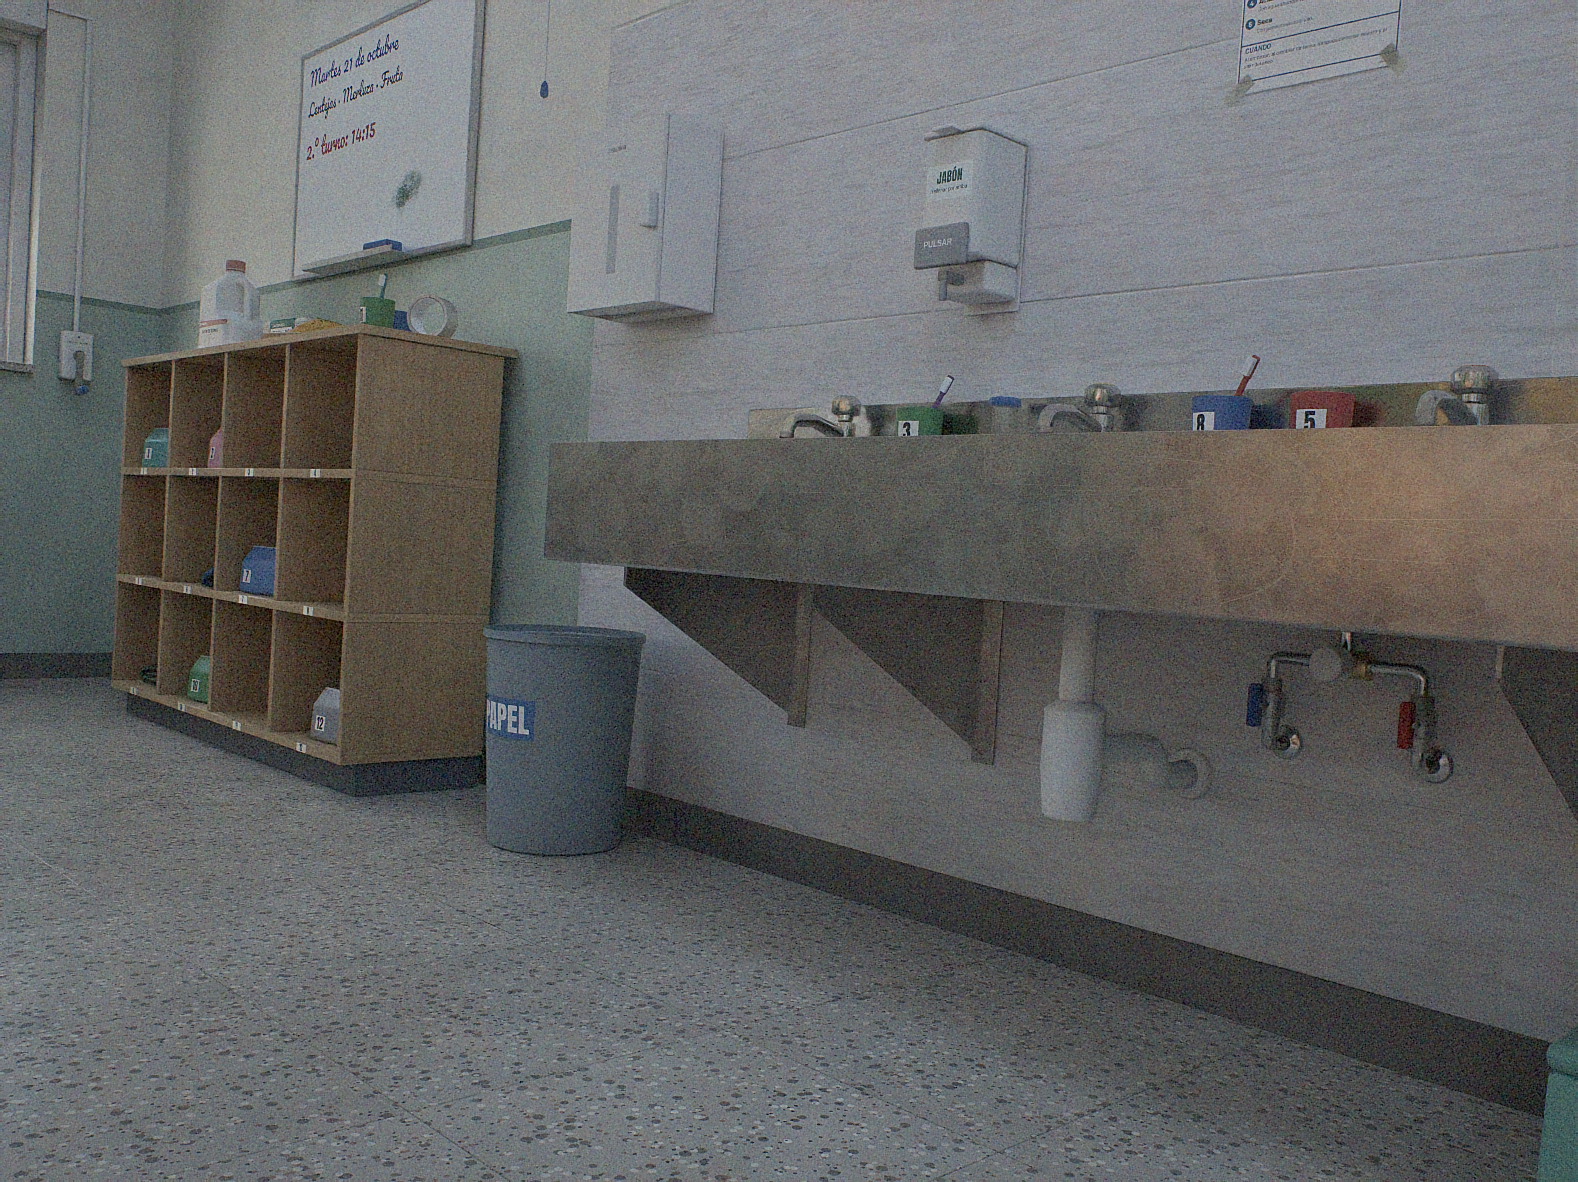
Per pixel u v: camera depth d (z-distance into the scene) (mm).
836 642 2283
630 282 2476
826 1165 1265
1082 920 1913
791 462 1727
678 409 2592
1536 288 1523
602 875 2289
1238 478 1293
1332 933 1672
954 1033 1637
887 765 2196
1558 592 1094
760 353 2432
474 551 2941
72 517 4393
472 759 2983
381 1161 1218
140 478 3733
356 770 2798
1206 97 1818
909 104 2193
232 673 3270
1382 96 1650
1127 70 1906
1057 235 1983
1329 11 1698
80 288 4349
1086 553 1411
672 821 2559
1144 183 1882
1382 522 1195
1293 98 1731
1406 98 1630
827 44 2329
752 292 2451
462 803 2809
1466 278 1577
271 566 3132
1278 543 1263
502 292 3041
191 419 3490
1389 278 1640
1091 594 1406
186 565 3506
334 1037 1502
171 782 2836
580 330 2825
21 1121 1252
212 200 4238
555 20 2916
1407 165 1627
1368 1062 1625
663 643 2609
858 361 2261
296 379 2988
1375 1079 1573
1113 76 1922
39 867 2118
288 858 2270
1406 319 1624
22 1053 1405
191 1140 1235
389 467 2792
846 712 2263
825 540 1681
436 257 3251
